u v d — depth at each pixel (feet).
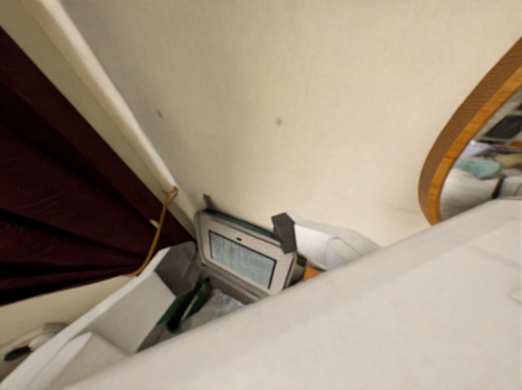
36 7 0.858
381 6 0.373
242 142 0.882
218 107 0.787
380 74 0.453
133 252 1.455
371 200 0.771
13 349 1.732
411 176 0.611
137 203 1.378
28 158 0.781
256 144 0.847
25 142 0.784
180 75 0.755
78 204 0.984
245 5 0.478
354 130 0.586
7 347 1.693
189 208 2.242
